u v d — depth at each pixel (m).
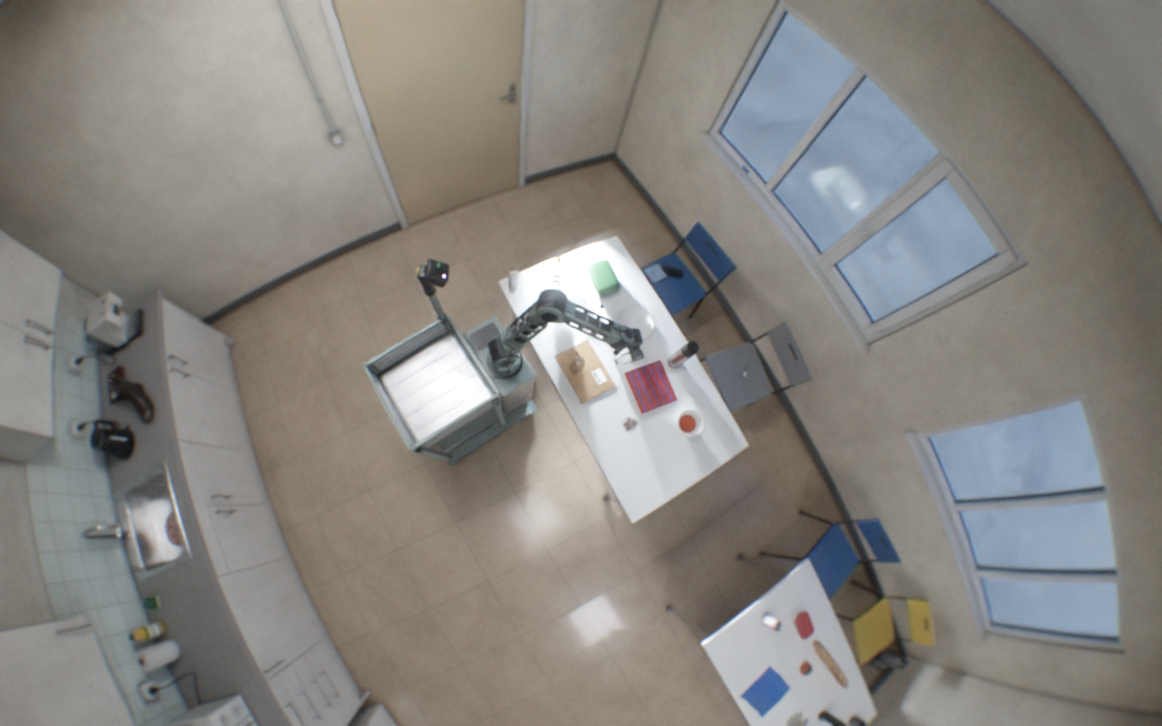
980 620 1.470
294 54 1.292
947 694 1.537
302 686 1.386
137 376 1.455
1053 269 0.837
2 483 0.573
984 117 0.854
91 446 1.109
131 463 1.313
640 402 1.975
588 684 2.080
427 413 1.715
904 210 1.428
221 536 1.494
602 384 1.980
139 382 1.448
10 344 0.656
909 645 2.156
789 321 2.474
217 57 1.054
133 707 0.687
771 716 1.493
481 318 2.791
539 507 2.433
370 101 1.795
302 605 1.836
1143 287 0.479
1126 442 0.624
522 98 2.323
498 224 3.069
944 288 1.370
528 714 1.965
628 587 2.328
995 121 0.821
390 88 1.788
